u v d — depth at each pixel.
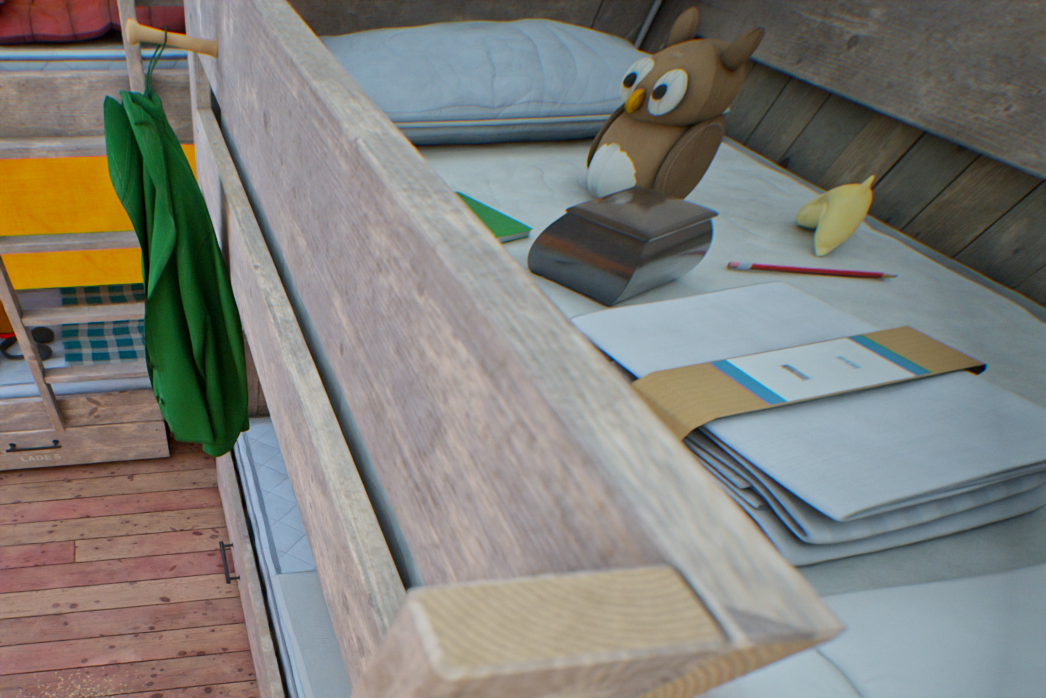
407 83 0.904
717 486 0.177
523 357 0.217
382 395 0.369
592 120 0.946
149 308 1.090
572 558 0.205
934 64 0.794
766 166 0.950
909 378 0.491
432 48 0.937
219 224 1.063
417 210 0.290
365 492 0.539
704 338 0.538
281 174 0.541
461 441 0.274
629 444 0.188
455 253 0.264
